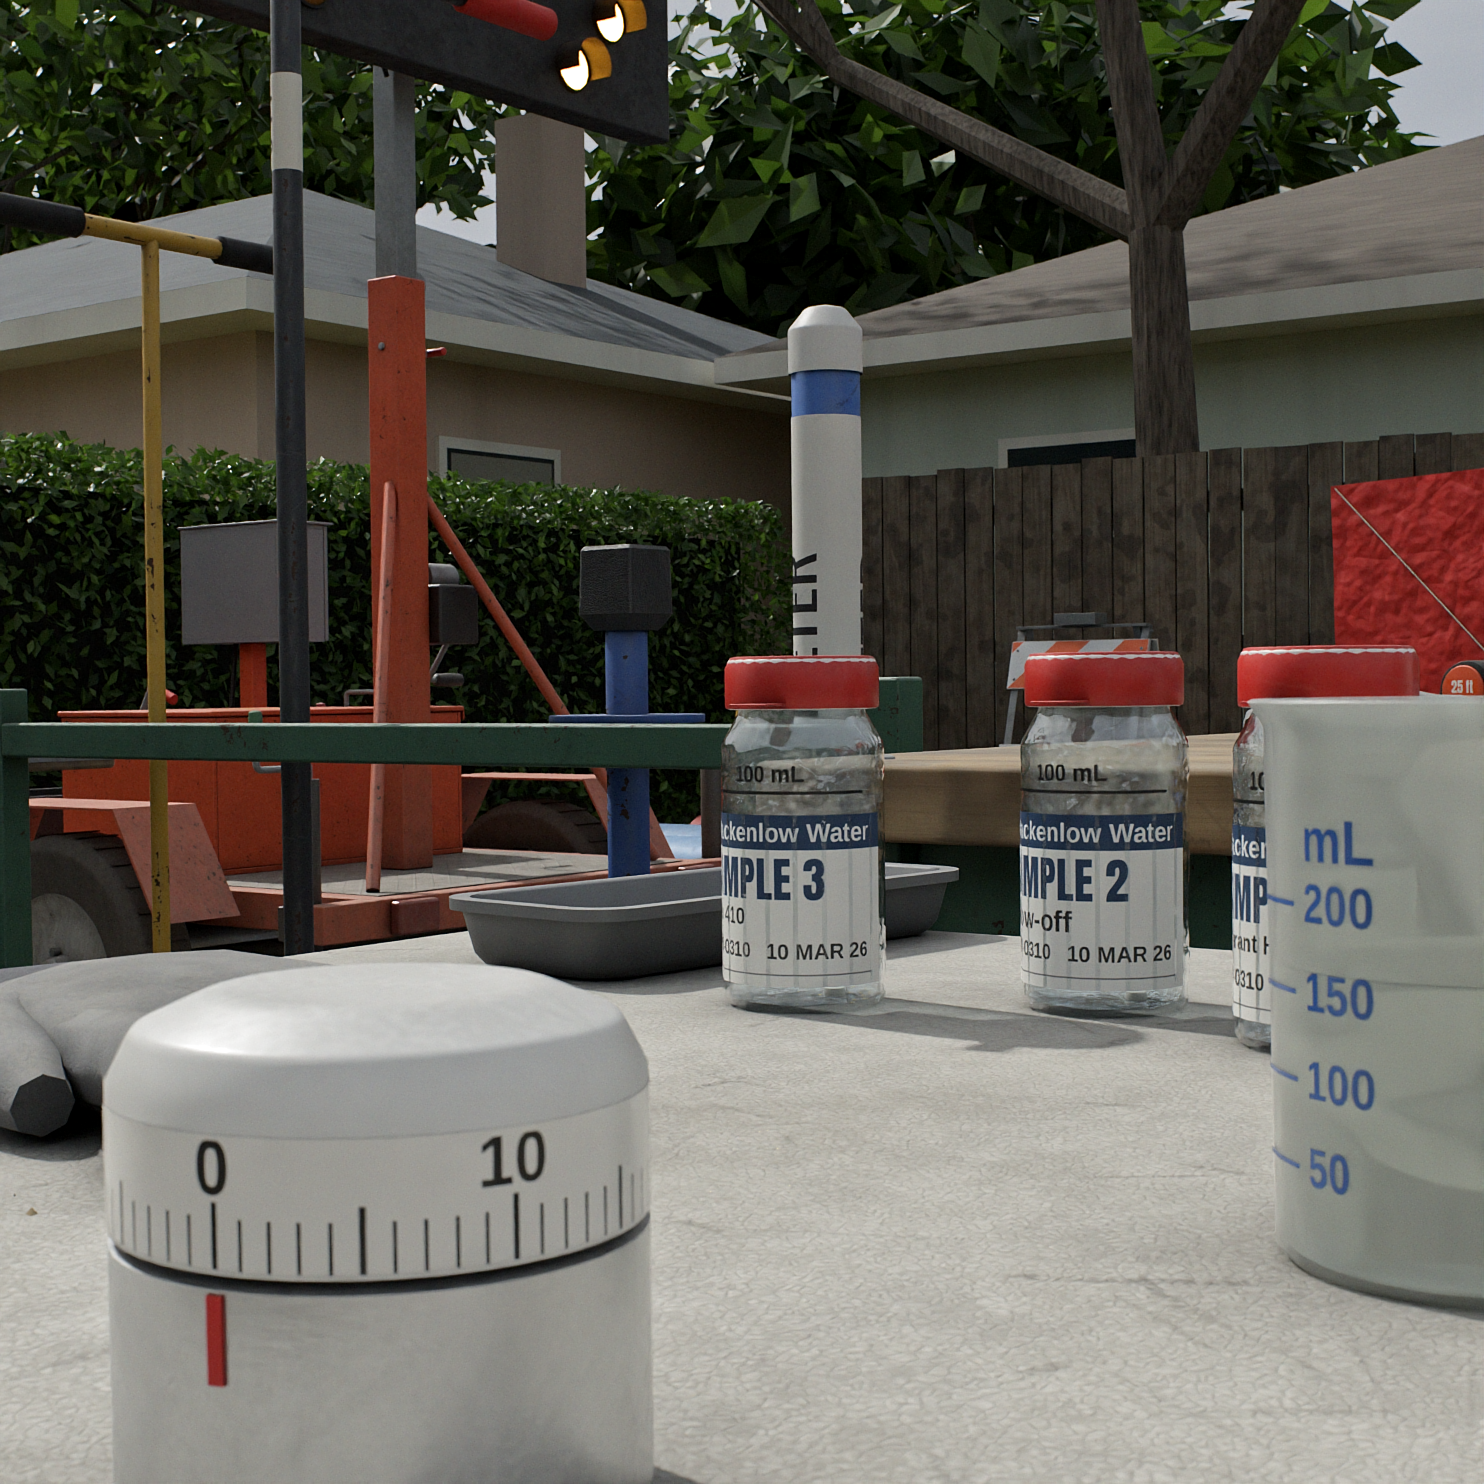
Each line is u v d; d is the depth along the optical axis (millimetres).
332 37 4360
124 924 4165
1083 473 9293
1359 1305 331
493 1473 226
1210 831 887
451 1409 223
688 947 723
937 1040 583
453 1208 223
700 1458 269
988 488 9570
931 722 9780
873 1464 266
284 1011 232
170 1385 227
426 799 4769
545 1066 231
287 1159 221
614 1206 238
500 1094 226
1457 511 3621
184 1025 235
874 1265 358
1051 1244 370
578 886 784
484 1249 225
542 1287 229
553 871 4656
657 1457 269
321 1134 220
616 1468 238
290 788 1812
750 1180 421
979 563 9609
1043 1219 387
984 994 668
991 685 9591
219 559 5594
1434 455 8395
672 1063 552
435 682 5002
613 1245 239
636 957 705
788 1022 617
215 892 4204
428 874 4614
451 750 1579
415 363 4730
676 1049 574
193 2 4118
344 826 4911
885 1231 380
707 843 5039
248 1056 225
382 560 4599
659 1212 396
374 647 4751
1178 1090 508
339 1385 221
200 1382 225
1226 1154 438
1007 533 9521
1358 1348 309
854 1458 268
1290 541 8753
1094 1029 598
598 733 1496
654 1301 338
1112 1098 499
